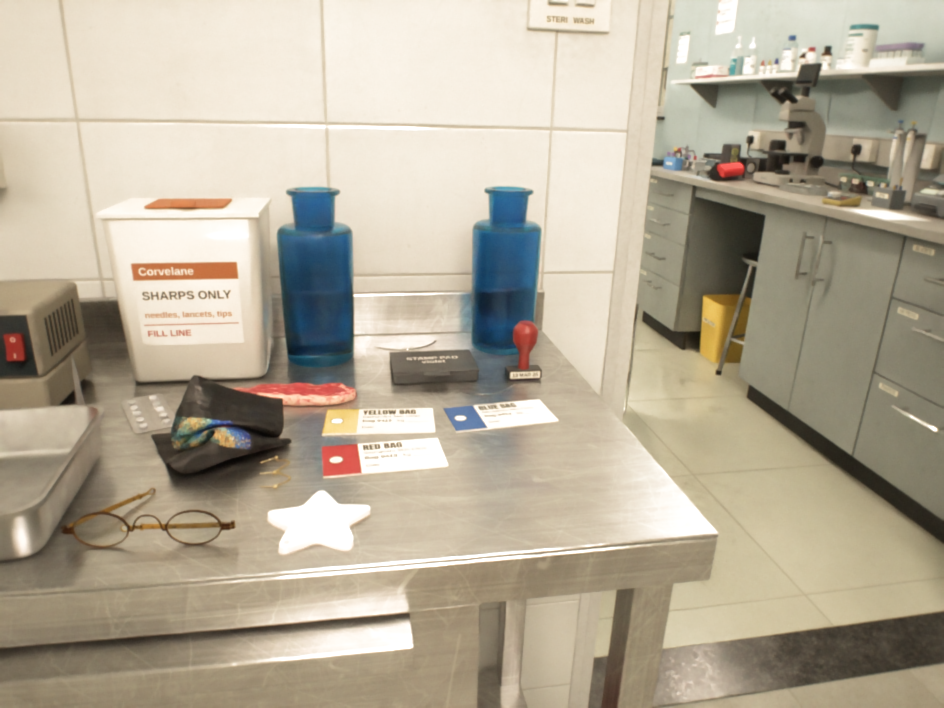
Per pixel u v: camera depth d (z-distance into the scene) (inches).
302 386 28.98
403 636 18.65
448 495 21.96
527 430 26.58
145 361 29.36
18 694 16.71
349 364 32.80
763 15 136.99
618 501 21.88
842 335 86.03
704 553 20.47
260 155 33.74
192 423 22.93
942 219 78.69
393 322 37.01
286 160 34.04
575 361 40.78
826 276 88.61
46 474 22.28
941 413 71.37
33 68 30.69
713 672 56.29
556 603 47.00
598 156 36.74
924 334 71.24
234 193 34.14
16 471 22.39
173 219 27.39
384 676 20.24
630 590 22.50
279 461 23.71
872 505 81.56
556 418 27.49
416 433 26.06
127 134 32.33
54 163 32.19
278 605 18.43
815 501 82.18
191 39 31.43
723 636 60.28
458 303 37.29
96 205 33.17
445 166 35.52
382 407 28.23
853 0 112.06
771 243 100.18
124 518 20.15
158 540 19.20
